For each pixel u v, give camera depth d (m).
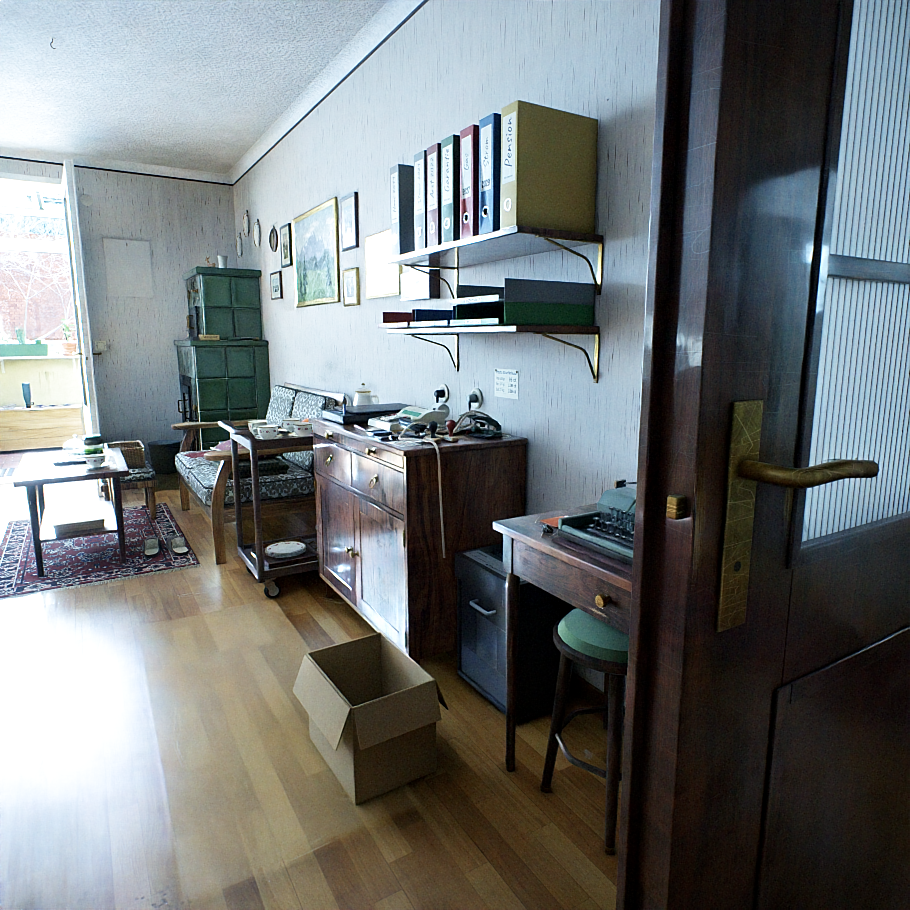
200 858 1.428
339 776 1.669
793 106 0.524
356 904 1.313
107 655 2.341
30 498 3.018
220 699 2.057
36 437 6.525
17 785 1.661
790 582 0.630
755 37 0.488
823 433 0.662
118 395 5.403
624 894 0.629
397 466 2.041
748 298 0.530
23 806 1.586
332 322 3.793
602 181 1.815
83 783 1.668
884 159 0.646
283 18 2.832
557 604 1.928
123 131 4.385
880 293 0.680
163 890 1.345
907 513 0.780
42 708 2.006
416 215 2.165
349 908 1.304
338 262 3.610
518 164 1.673
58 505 4.436
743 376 0.542
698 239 0.506
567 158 1.755
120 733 1.879
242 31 2.953
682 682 0.562
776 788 0.668
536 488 2.211
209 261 5.621
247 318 5.089
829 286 0.628
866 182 0.635
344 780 1.639
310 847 1.460
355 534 2.415
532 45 2.022
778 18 0.499
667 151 0.511
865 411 0.700
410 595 2.058
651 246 0.528
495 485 2.173
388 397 3.202
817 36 0.527
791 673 0.657
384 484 2.136
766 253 0.534
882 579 0.733
